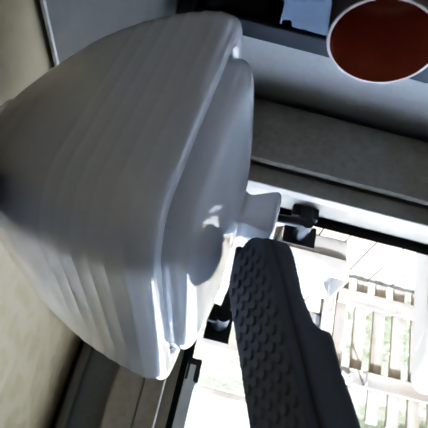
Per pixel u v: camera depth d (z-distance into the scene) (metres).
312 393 0.115
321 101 0.596
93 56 0.151
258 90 0.604
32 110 0.142
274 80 0.583
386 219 0.561
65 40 0.234
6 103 0.165
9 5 0.184
